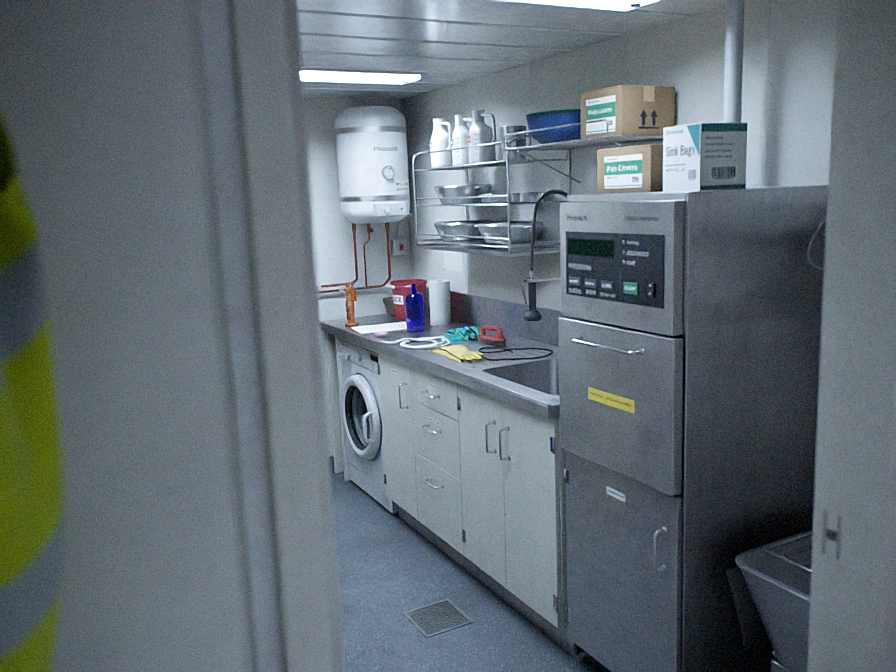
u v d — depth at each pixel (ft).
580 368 7.757
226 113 2.239
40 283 1.742
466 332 12.226
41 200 2.063
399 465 12.106
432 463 11.058
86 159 2.099
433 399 10.784
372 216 13.550
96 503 2.229
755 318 6.994
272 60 2.254
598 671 8.589
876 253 3.879
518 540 9.230
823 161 7.321
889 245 3.817
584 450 7.859
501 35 9.088
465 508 10.326
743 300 6.891
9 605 1.651
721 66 8.217
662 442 6.851
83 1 2.047
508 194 10.233
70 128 2.072
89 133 2.094
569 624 8.573
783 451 7.420
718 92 8.289
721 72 8.225
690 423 6.789
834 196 4.039
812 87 7.333
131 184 2.159
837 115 3.974
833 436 4.209
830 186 4.052
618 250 7.066
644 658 7.516
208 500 2.379
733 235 6.725
